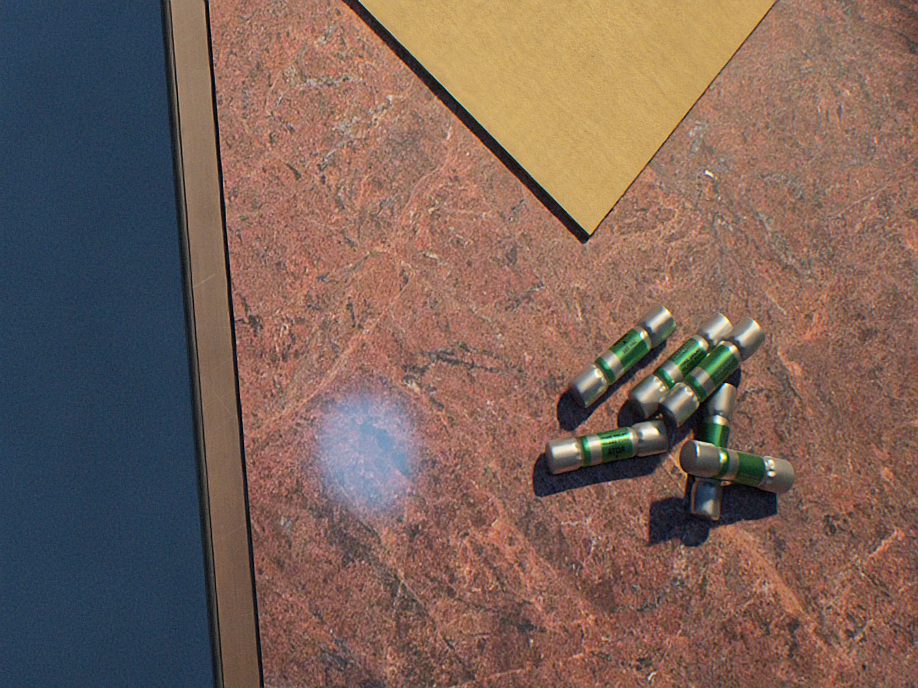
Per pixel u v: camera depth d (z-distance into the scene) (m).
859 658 0.893
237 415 0.912
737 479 0.885
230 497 0.907
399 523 0.902
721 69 0.934
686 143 0.928
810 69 0.933
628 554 0.900
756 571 0.899
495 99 0.927
